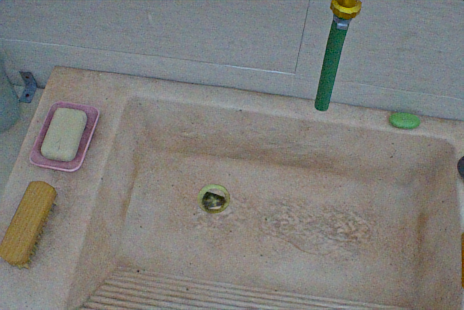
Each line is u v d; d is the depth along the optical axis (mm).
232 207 996
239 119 911
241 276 923
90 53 880
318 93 715
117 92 897
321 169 1007
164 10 761
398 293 916
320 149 951
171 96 895
